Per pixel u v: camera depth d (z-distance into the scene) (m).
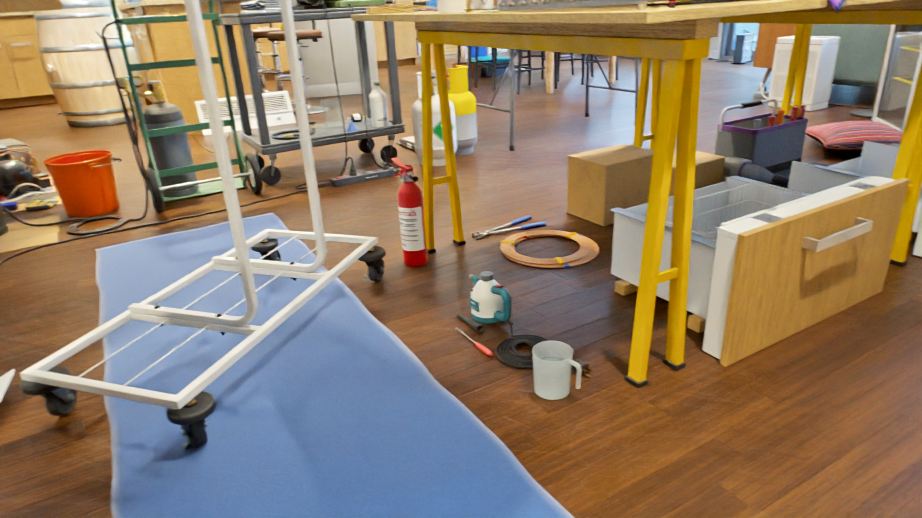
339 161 3.548
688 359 1.498
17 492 1.187
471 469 1.183
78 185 2.737
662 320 1.679
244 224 2.589
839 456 1.170
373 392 1.431
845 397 1.333
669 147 1.207
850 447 1.191
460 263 2.105
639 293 1.343
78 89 4.903
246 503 1.130
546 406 1.355
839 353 1.490
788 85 3.001
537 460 1.199
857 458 1.163
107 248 2.402
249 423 1.347
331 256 2.219
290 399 1.421
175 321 1.503
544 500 1.102
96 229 2.599
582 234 2.281
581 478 1.150
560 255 2.127
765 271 1.414
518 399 1.383
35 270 2.233
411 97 5.733
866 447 1.189
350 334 1.687
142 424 1.362
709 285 1.569
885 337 1.546
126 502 1.146
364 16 1.840
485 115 4.685
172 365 1.583
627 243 1.788
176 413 1.201
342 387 1.456
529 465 1.188
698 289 1.602
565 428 1.283
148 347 1.674
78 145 4.368
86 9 4.780
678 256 1.348
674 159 2.748
